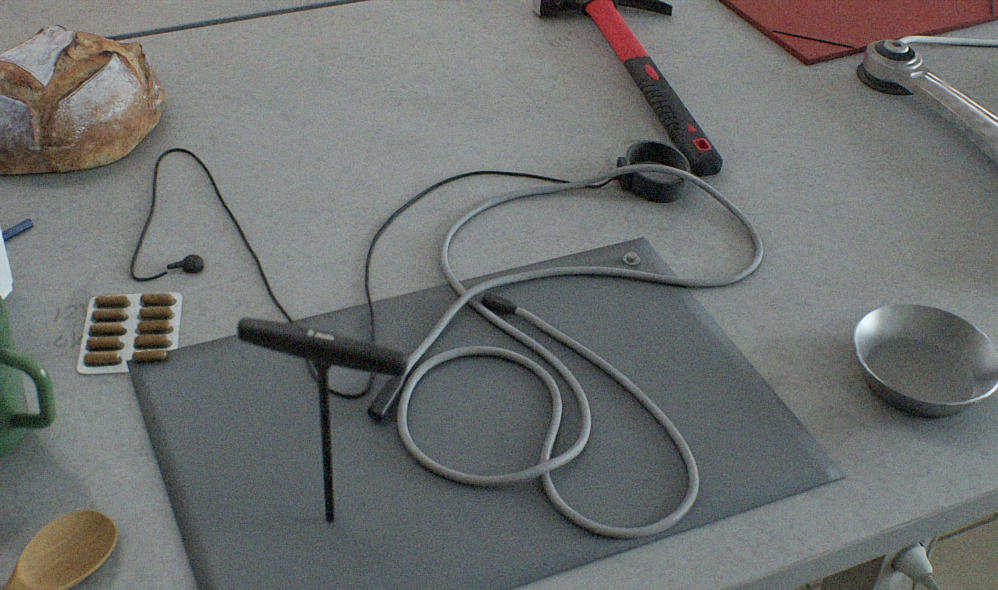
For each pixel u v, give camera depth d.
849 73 1.281
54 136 1.051
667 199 1.086
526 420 0.877
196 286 0.972
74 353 0.907
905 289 1.013
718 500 0.829
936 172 1.148
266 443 0.848
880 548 0.827
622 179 1.095
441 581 0.768
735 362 0.934
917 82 1.209
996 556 1.761
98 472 0.822
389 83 1.219
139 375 0.891
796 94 1.243
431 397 0.890
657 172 1.124
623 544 0.797
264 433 0.855
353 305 0.964
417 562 0.778
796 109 1.221
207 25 1.302
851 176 1.136
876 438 0.882
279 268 0.994
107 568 0.763
